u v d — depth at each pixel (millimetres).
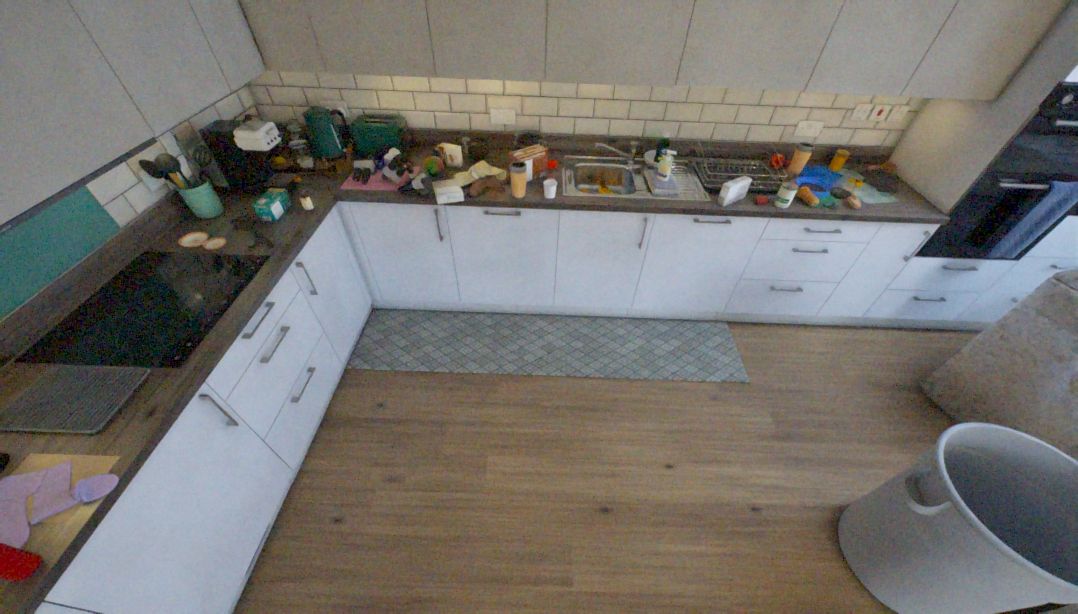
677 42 1757
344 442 2092
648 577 1712
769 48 1766
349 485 1941
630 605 1642
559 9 1683
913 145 2313
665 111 2322
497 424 2191
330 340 2110
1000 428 1463
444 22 1723
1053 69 1682
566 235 2235
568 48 1782
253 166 1944
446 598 1639
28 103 1018
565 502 1916
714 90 2233
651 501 1932
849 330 2769
